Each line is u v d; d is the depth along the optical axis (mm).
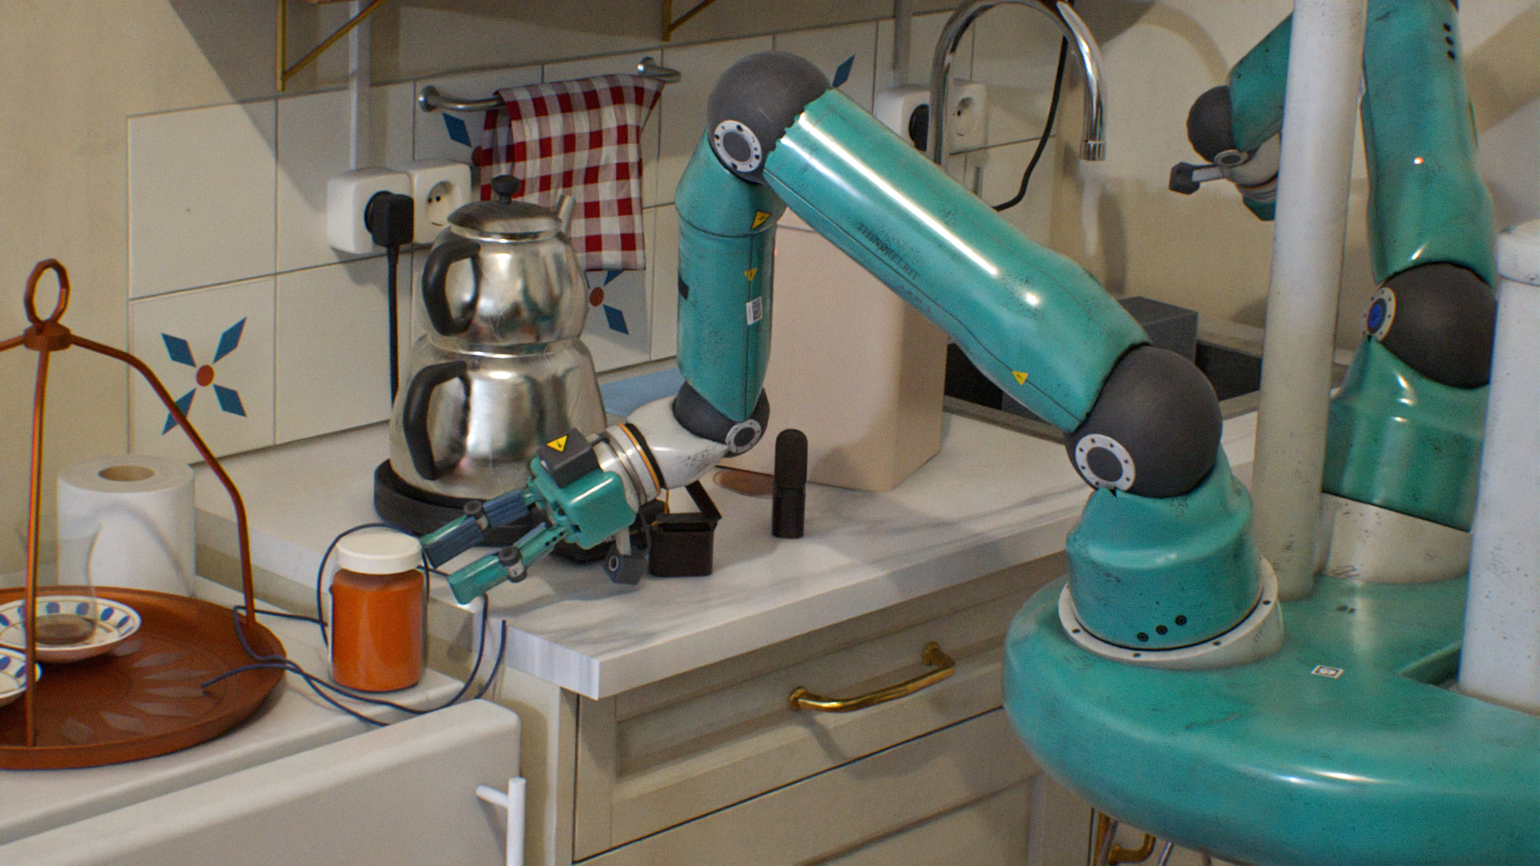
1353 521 2538
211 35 2783
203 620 2582
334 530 2719
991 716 2902
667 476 2526
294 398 2930
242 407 2889
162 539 2625
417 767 2405
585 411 2722
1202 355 3442
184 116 2775
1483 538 2312
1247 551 2331
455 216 2705
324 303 2932
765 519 2802
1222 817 2239
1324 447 2467
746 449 2549
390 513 2724
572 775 2522
